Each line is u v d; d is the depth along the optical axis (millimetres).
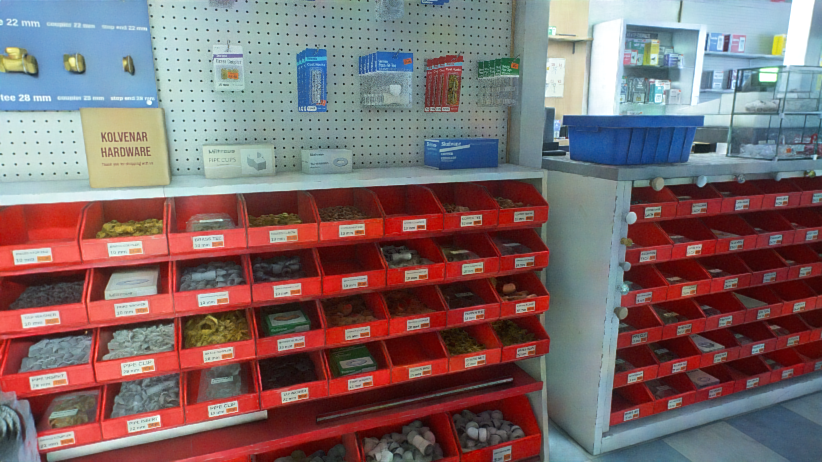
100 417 1141
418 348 1587
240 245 1200
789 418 1931
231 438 1337
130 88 1285
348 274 1292
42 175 1266
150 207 1362
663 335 1737
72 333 1287
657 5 4507
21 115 1227
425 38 1544
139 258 1136
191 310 1180
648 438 1799
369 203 1407
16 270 1074
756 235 1798
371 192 1387
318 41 1435
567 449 1751
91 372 1112
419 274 1368
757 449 1753
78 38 1226
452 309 1415
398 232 1338
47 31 1202
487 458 1559
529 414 1667
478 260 1422
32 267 1065
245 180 1275
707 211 1691
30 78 1208
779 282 1920
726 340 1942
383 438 1663
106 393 1185
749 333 2063
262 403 1252
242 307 1246
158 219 1375
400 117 1567
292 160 1477
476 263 1425
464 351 1511
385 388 1580
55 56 1217
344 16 1447
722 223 1919
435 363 1409
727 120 2058
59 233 1299
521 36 1608
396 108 1556
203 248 1172
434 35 1552
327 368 1321
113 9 1239
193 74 1340
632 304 1655
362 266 1523
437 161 1516
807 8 2193
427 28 1540
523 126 1659
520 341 1563
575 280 1728
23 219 1250
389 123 1558
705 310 1893
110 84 1268
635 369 1724
